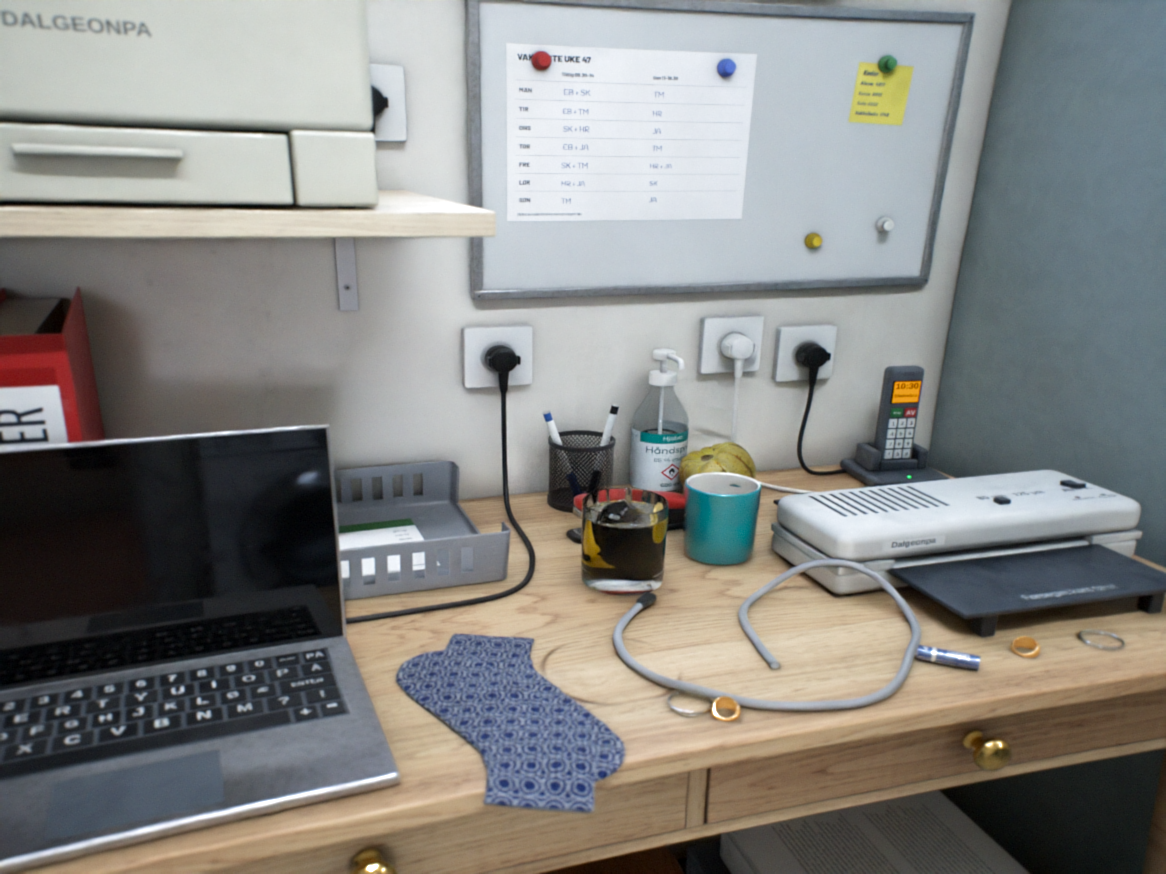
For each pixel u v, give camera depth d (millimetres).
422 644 906
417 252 1157
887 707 821
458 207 841
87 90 695
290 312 1135
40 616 805
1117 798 1257
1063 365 1251
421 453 1244
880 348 1409
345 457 1214
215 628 855
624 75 1154
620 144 1180
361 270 1144
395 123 1090
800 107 1236
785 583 1046
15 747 735
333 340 1161
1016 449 1335
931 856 1227
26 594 798
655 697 826
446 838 757
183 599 840
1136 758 1223
